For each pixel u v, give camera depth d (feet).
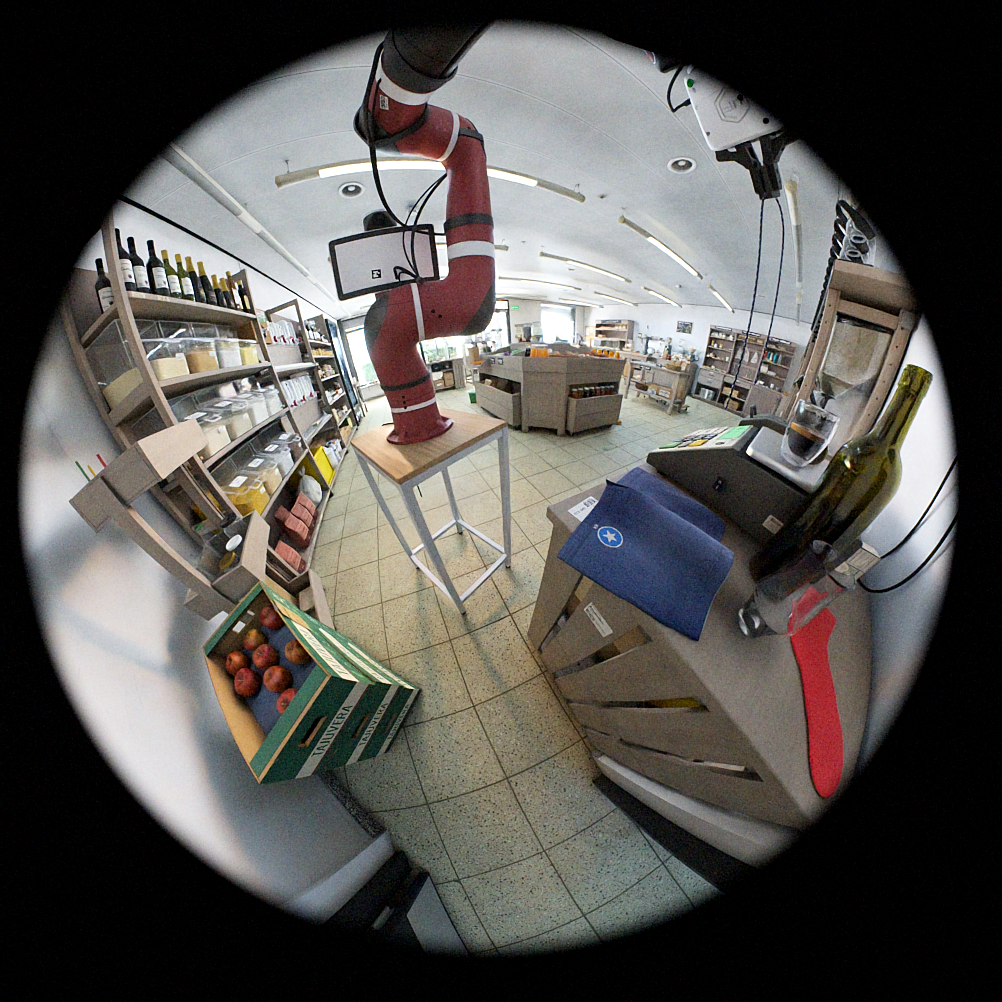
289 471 3.684
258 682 0.852
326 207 2.103
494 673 2.216
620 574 0.695
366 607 3.022
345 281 1.006
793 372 5.472
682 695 0.413
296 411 4.931
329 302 8.812
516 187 2.719
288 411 3.991
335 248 0.819
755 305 5.363
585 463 5.921
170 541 1.251
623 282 9.807
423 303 1.055
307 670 1.078
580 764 1.179
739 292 5.034
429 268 1.149
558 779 1.086
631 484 1.103
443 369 15.642
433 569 3.625
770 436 0.686
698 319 10.402
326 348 7.789
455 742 1.525
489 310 1.243
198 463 1.385
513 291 14.928
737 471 0.667
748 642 0.348
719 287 5.637
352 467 7.116
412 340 1.273
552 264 8.521
